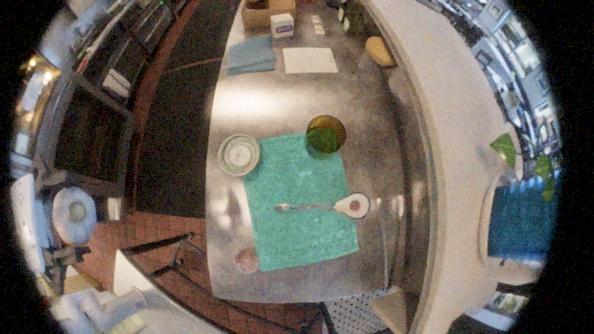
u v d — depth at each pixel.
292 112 0.435
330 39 0.491
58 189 0.061
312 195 0.392
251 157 0.399
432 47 0.208
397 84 0.402
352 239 0.372
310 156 0.408
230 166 0.395
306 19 0.516
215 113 0.437
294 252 0.368
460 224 0.148
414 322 0.159
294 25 0.498
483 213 0.137
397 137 0.423
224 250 0.373
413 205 0.369
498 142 0.104
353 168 0.407
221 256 0.370
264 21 0.475
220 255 0.370
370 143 0.419
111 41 0.773
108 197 0.882
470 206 0.152
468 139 0.171
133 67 1.238
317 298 0.348
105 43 0.706
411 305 0.256
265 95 0.445
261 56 0.465
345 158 0.412
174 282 1.137
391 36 0.224
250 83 0.453
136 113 1.452
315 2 0.550
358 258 0.367
